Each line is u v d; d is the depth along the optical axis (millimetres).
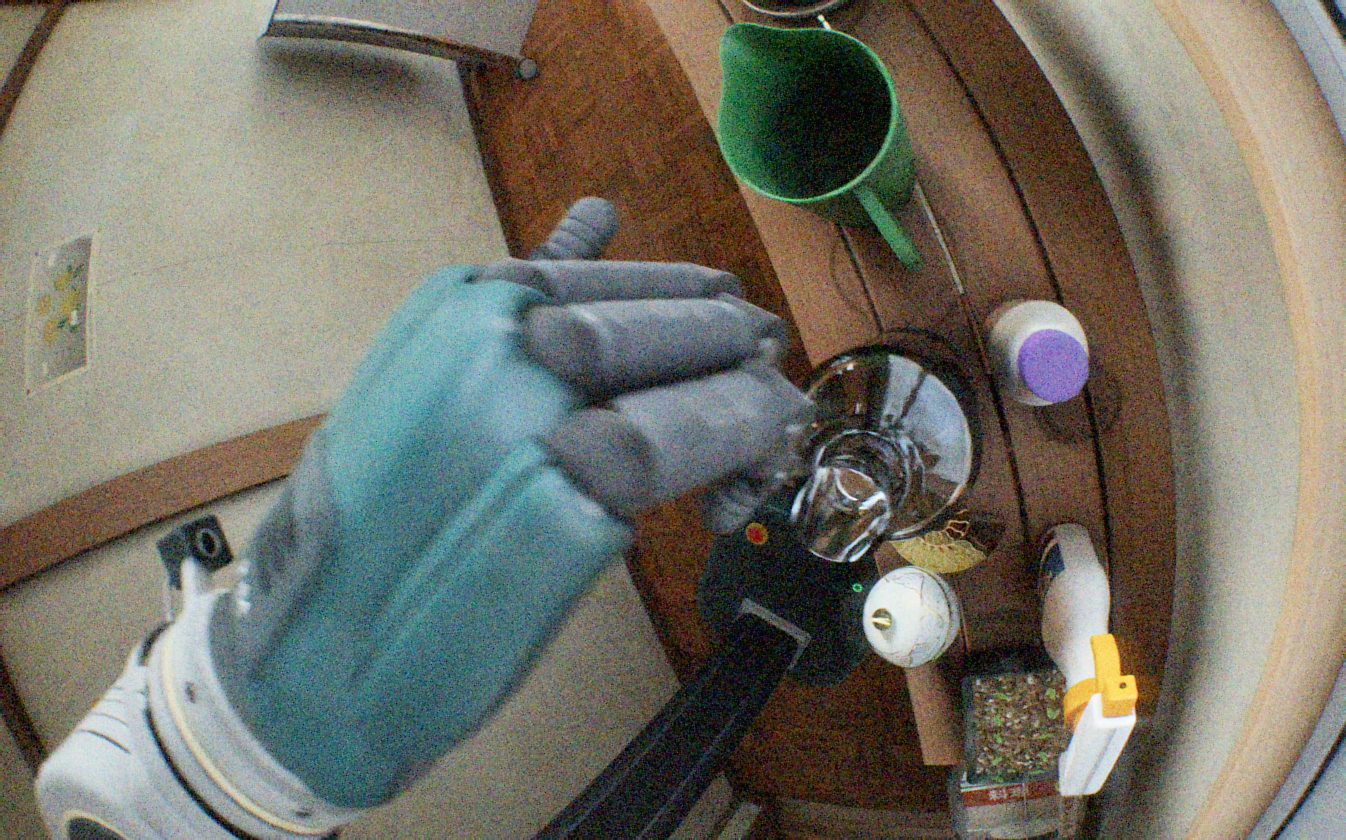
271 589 53
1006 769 322
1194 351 204
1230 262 122
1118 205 261
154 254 535
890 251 336
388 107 1105
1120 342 248
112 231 418
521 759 951
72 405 338
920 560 367
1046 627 247
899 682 1031
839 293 368
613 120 1103
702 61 373
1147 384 240
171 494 518
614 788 528
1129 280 233
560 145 1224
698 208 1040
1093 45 160
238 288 721
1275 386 100
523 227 1390
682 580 1369
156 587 455
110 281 431
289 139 836
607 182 1165
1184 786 141
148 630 406
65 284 302
